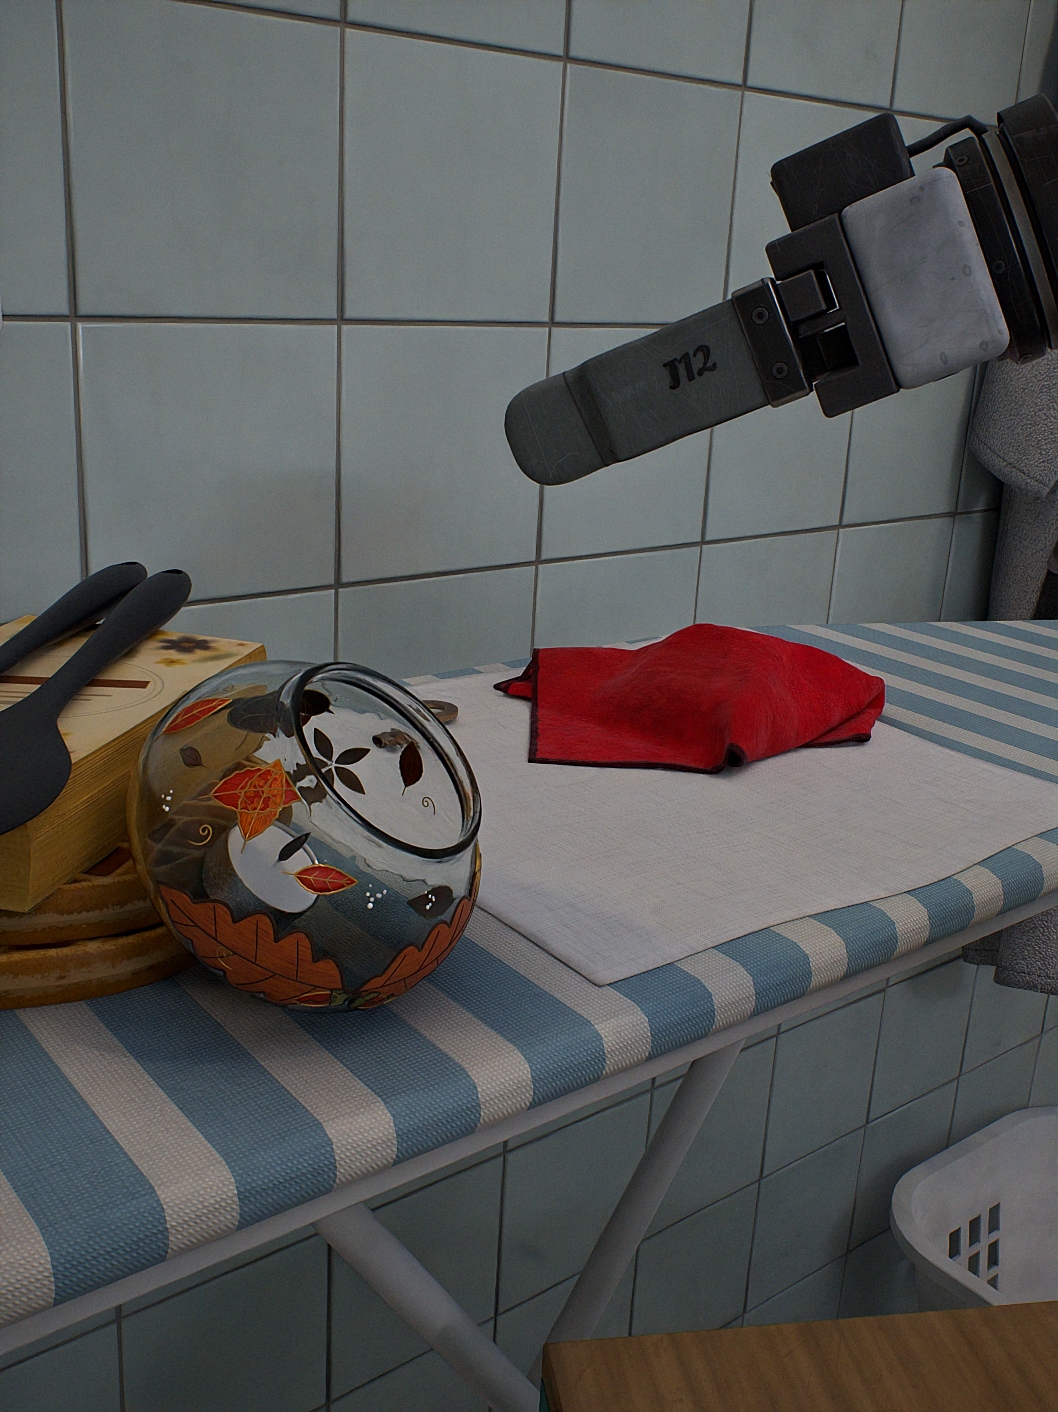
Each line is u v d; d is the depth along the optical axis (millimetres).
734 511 1034
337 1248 605
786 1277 1378
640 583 994
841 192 387
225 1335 946
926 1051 1428
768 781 674
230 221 736
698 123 913
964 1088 1500
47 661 539
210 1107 401
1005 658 913
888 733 751
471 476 877
